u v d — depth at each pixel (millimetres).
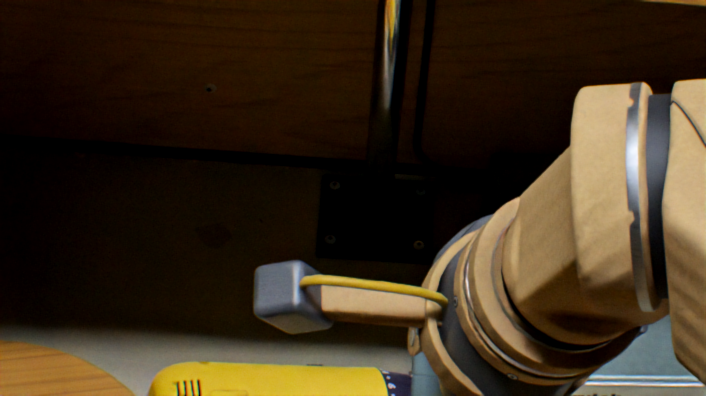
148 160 903
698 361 327
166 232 868
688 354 332
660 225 358
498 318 439
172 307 833
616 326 429
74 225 863
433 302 480
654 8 826
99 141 904
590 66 861
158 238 864
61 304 824
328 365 821
